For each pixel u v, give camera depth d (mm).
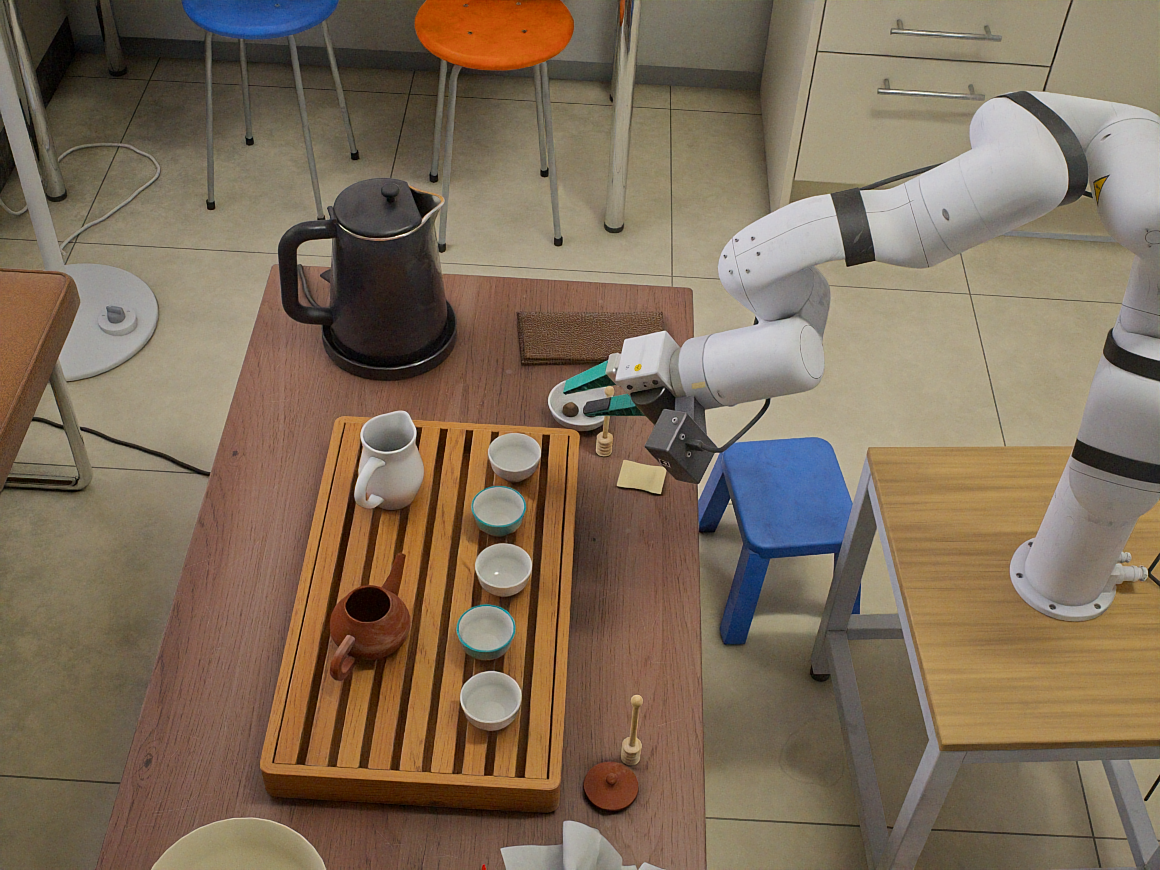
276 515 1708
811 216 1357
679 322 1980
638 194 3047
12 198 2948
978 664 1632
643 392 1476
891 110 2725
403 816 1441
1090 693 1610
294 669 1496
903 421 2605
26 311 2069
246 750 1485
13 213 2869
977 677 1619
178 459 2464
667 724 1530
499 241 2916
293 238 1761
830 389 2655
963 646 1648
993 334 2783
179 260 2832
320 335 1930
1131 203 1282
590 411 1571
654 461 1796
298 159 3082
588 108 3265
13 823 1978
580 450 1803
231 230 2904
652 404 1465
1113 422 1395
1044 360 2737
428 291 1829
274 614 1607
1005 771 2105
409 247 1766
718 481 2277
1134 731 1577
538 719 1466
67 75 3273
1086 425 1423
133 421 2522
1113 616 1688
